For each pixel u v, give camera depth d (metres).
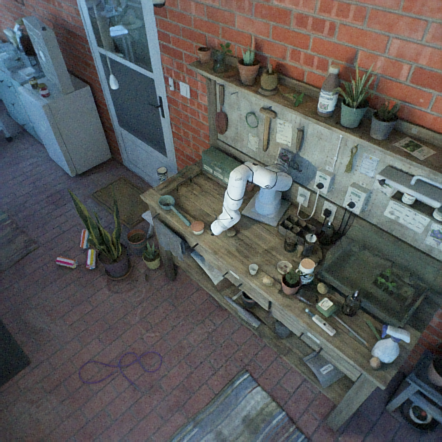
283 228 1.831
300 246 1.687
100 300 2.638
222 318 2.506
